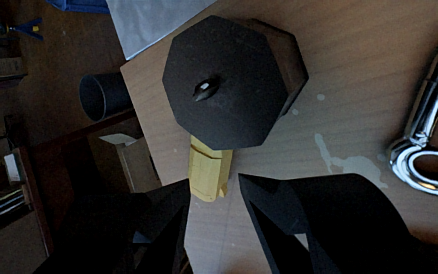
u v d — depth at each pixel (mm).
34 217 775
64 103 2127
